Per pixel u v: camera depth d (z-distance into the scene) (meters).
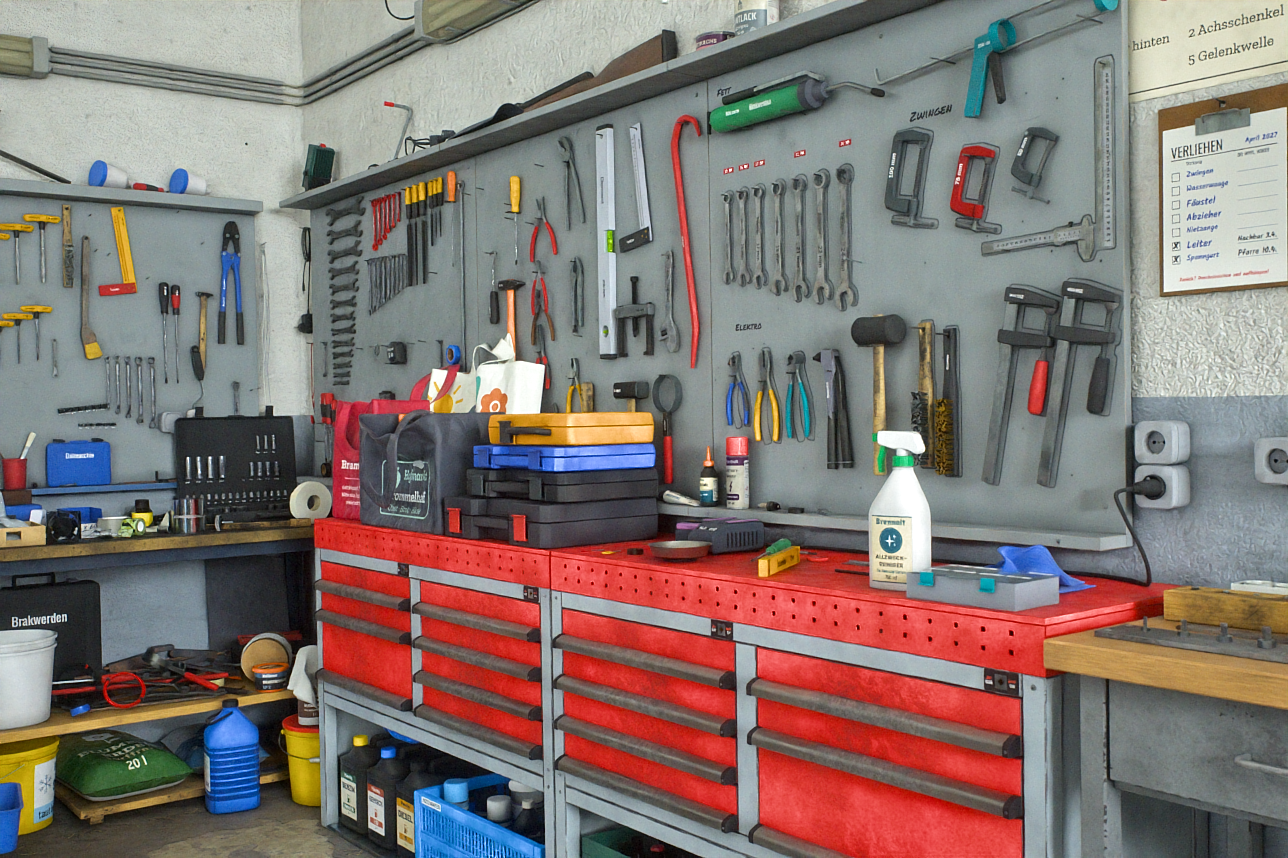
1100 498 2.214
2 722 3.758
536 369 3.520
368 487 3.425
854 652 2.109
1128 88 2.170
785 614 2.235
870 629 2.080
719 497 3.005
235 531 4.111
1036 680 1.831
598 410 3.379
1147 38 2.153
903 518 2.097
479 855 3.127
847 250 2.654
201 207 4.600
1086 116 2.215
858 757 2.089
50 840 3.744
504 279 3.731
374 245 4.379
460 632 3.142
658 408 3.149
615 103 3.227
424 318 4.122
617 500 2.964
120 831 3.815
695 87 3.033
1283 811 1.548
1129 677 1.660
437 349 4.059
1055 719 1.835
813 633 2.182
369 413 3.746
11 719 3.767
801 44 2.733
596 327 3.376
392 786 3.562
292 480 4.792
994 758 1.893
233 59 4.769
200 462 4.568
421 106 4.167
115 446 4.492
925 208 2.499
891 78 2.516
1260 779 1.569
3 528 3.721
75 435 4.411
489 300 3.801
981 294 2.400
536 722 2.881
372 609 3.525
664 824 2.524
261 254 4.841
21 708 3.781
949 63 2.444
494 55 3.806
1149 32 2.150
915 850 2.017
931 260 2.491
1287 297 1.984
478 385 3.584
